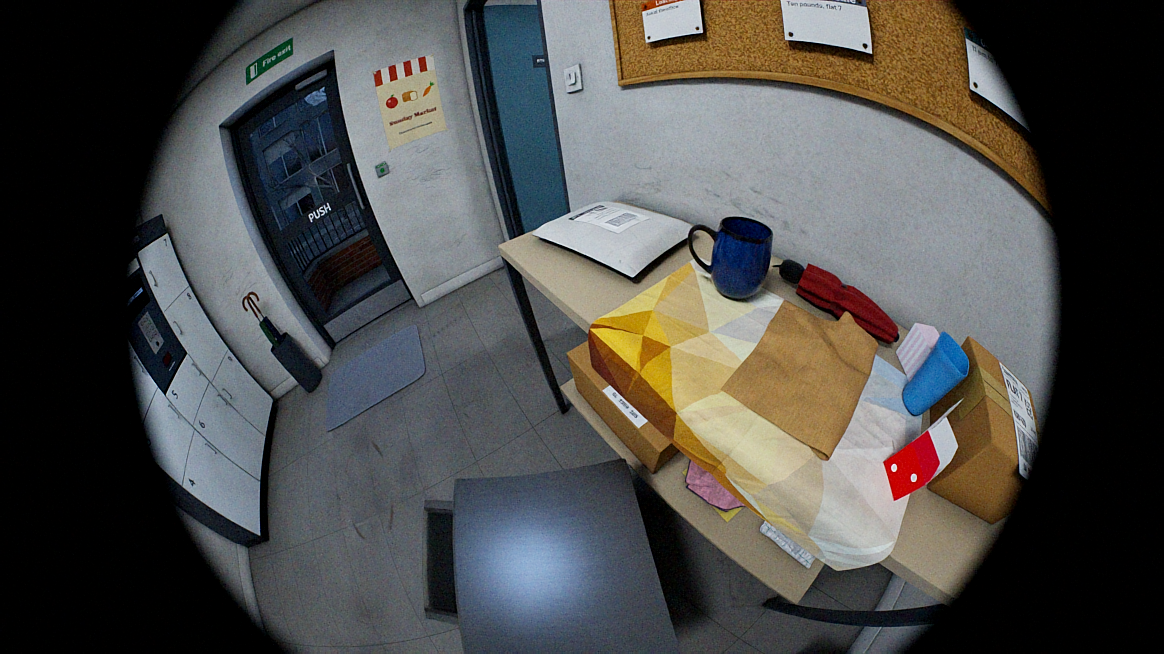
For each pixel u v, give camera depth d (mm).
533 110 1486
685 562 564
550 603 309
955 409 85
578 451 955
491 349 1442
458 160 1555
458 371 1328
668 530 670
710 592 453
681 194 592
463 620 244
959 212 106
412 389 1235
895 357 222
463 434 1029
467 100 1361
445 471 880
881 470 128
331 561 376
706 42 317
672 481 659
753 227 344
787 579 320
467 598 295
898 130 152
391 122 1118
